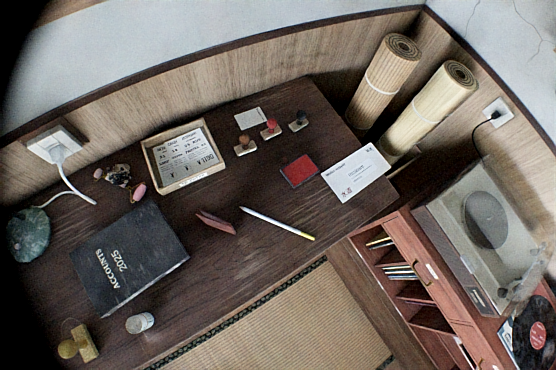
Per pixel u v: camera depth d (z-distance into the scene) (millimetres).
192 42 462
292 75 761
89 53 342
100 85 405
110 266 450
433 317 992
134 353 414
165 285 482
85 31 309
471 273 618
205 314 478
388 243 1017
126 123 523
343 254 1290
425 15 818
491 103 779
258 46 576
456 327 763
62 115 391
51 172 473
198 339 990
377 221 899
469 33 726
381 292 1249
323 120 734
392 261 1035
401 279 1065
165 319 456
